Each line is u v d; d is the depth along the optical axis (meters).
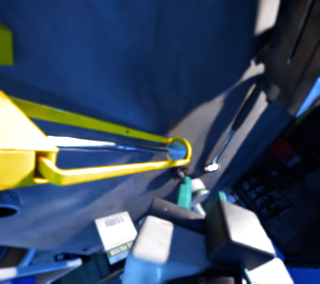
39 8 0.097
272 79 0.192
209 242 0.070
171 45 0.151
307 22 0.123
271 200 4.403
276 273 0.084
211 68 0.194
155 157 0.290
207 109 0.253
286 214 4.272
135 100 0.179
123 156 0.245
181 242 0.069
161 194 0.458
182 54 0.163
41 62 0.117
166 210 0.083
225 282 0.056
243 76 0.233
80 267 2.478
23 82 0.121
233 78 0.226
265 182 4.290
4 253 0.627
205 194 0.471
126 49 0.136
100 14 0.112
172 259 0.060
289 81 0.168
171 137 0.266
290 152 2.729
